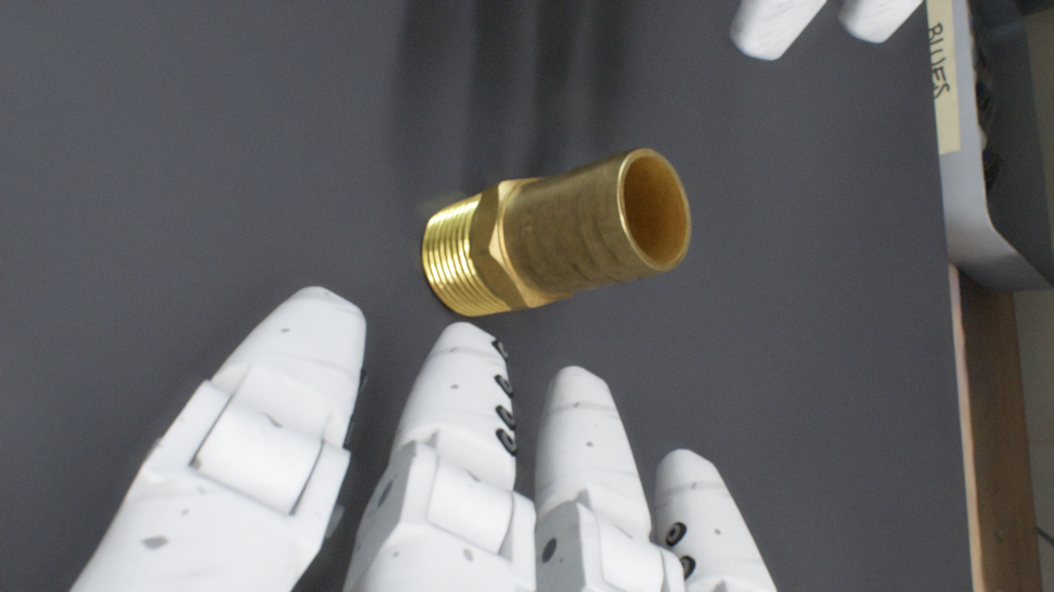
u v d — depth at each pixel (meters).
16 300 0.118
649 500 0.226
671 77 0.266
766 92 0.319
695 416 0.249
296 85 0.159
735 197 0.288
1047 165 0.857
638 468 0.224
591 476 0.093
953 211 0.590
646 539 0.090
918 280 0.426
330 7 0.168
